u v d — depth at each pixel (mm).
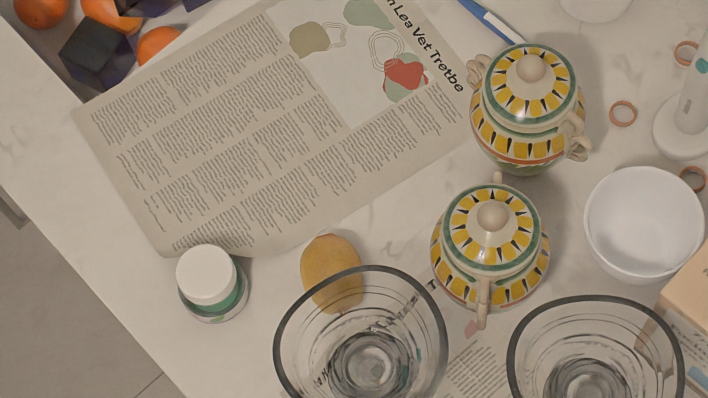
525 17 1080
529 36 1072
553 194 1015
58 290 1933
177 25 1292
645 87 1046
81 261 1021
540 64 902
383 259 1004
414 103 1055
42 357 1894
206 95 1071
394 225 1014
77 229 1032
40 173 1054
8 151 1064
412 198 1022
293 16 1095
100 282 1013
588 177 1019
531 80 903
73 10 1308
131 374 1874
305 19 1093
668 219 982
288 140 1049
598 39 1067
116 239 1026
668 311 862
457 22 1082
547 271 991
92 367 1882
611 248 987
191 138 1056
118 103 1074
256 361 979
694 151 1004
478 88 961
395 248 1007
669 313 864
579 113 948
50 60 1280
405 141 1042
